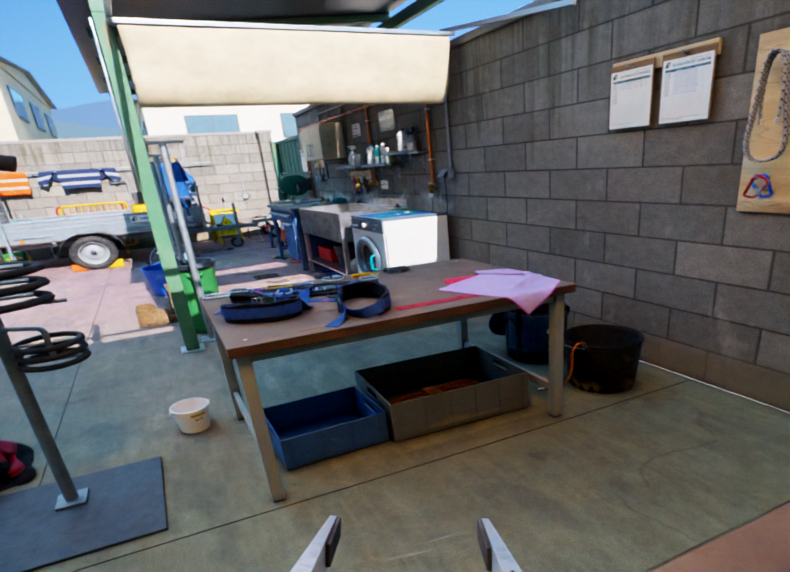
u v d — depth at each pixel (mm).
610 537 1405
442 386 2271
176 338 3482
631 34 2171
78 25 3100
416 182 4205
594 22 2316
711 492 1561
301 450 1822
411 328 1677
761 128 1806
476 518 1519
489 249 3533
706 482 1610
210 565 1397
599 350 2167
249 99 2825
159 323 3832
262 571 1365
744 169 1893
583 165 2598
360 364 2802
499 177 3229
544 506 1552
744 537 463
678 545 1359
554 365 1998
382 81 3084
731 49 1842
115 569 1404
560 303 1906
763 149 1818
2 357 1490
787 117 1693
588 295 2808
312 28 2803
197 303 3459
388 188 4700
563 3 2336
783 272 1882
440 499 1619
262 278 5344
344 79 2982
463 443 1940
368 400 2068
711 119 1969
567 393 2292
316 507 1618
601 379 2227
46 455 1622
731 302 2090
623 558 1328
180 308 3097
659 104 2110
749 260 1982
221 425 2205
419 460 1846
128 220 6804
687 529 1415
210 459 1938
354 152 5019
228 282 5252
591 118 2475
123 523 1581
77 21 3029
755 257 1958
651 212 2317
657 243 2332
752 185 1847
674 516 1469
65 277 6238
